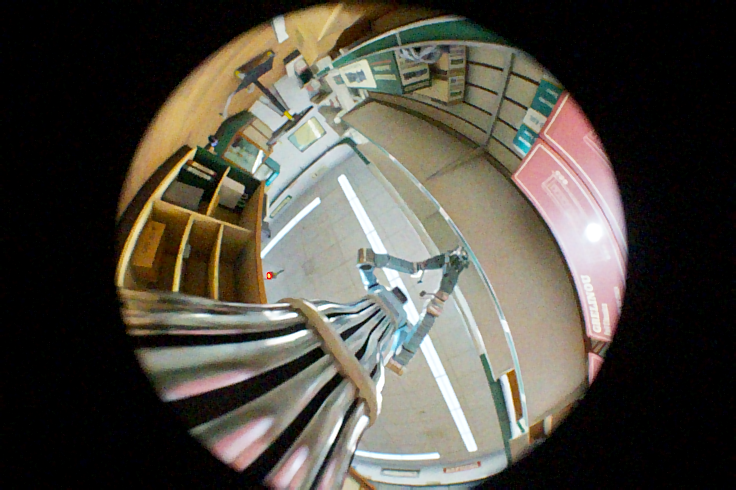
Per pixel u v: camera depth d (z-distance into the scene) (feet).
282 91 4.251
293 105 5.632
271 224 15.944
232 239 2.381
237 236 2.417
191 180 1.319
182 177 1.078
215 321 0.197
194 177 1.338
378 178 4.393
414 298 7.952
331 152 11.286
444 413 4.916
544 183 0.319
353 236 10.463
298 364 0.368
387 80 0.697
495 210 1.019
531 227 0.818
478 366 5.276
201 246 1.839
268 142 3.377
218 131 2.266
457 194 1.208
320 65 2.050
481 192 1.102
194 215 1.263
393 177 2.970
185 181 1.201
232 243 2.474
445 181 1.280
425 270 1.998
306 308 0.575
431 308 1.449
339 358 0.456
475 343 2.384
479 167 1.135
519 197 0.902
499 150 0.857
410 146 1.545
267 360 0.239
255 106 4.181
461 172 1.219
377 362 0.677
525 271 0.803
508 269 0.890
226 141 2.867
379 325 1.223
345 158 12.652
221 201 2.478
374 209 10.239
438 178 1.318
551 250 0.675
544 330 0.566
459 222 1.161
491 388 3.078
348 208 11.228
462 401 4.803
